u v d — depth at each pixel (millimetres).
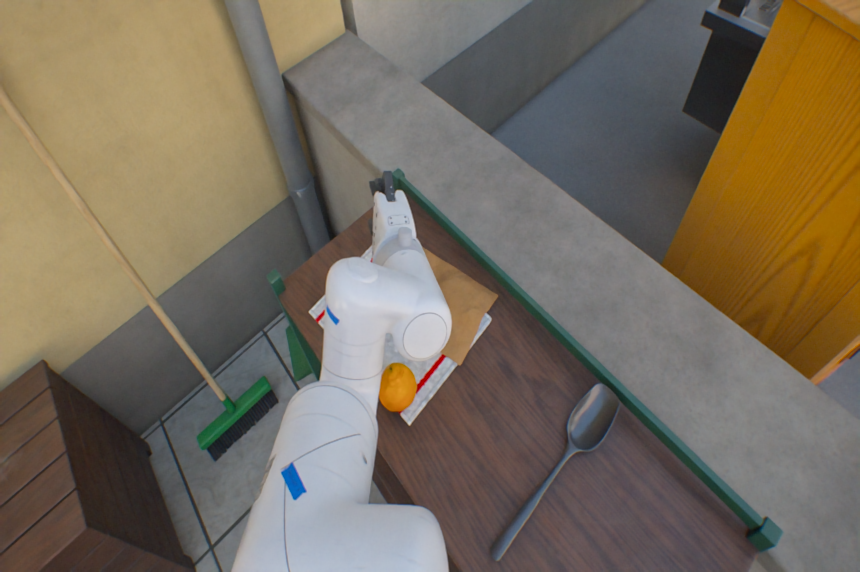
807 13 804
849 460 723
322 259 1004
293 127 1465
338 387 367
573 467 733
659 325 878
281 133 1441
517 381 817
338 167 1495
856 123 790
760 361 822
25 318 1262
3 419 1198
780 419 767
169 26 1162
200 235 1531
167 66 1205
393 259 563
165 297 1550
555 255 985
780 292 1040
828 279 927
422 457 766
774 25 864
